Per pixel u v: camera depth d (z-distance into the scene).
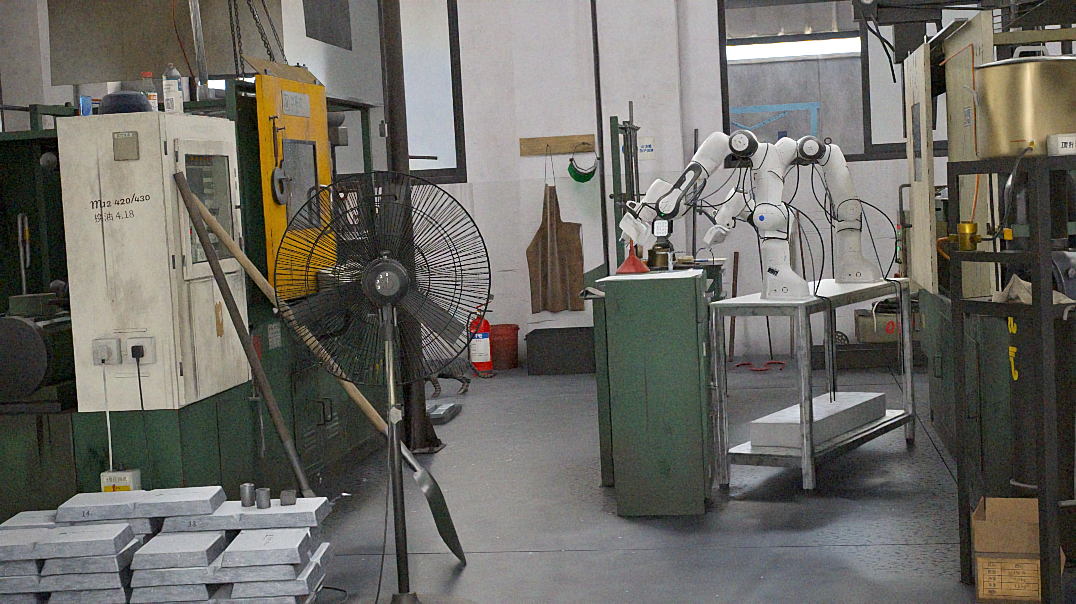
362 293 4.669
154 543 4.517
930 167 6.850
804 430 6.229
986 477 5.713
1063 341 4.893
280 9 8.045
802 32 13.175
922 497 6.061
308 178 6.900
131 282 5.205
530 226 11.133
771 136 13.524
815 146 7.033
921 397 8.703
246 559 4.370
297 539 4.467
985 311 4.590
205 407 5.463
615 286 5.946
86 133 5.187
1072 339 4.980
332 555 4.823
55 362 5.380
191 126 5.383
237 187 5.818
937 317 7.211
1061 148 4.380
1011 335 5.061
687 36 11.113
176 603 4.403
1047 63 4.454
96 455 5.272
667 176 10.963
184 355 5.232
